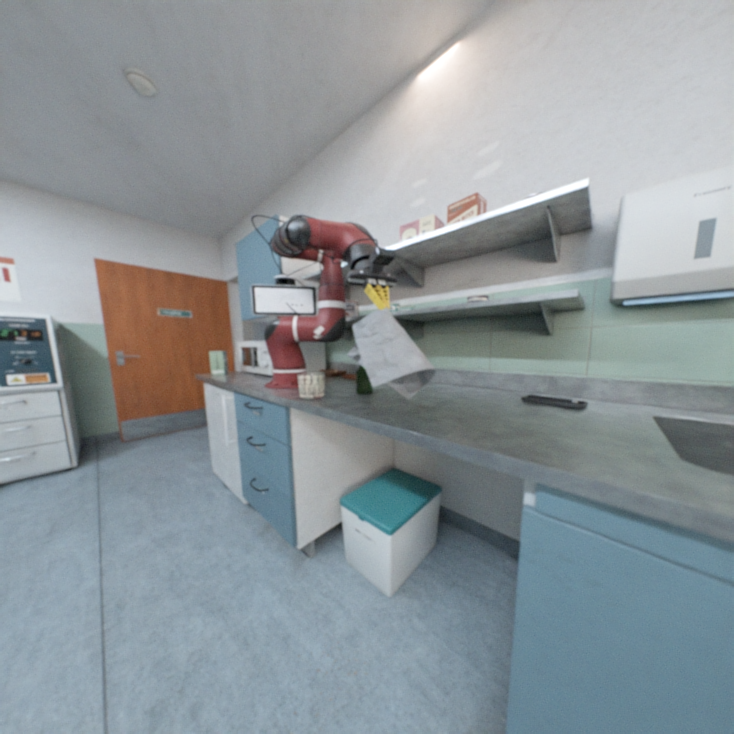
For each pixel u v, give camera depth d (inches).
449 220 34.44
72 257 79.29
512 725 17.17
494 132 35.46
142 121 51.57
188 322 97.75
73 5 34.07
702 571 10.81
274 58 40.38
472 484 42.15
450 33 37.22
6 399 58.56
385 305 21.12
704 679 11.04
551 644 15.01
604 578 13.00
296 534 37.02
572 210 25.90
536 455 14.99
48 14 34.98
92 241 82.04
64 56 40.03
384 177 48.55
